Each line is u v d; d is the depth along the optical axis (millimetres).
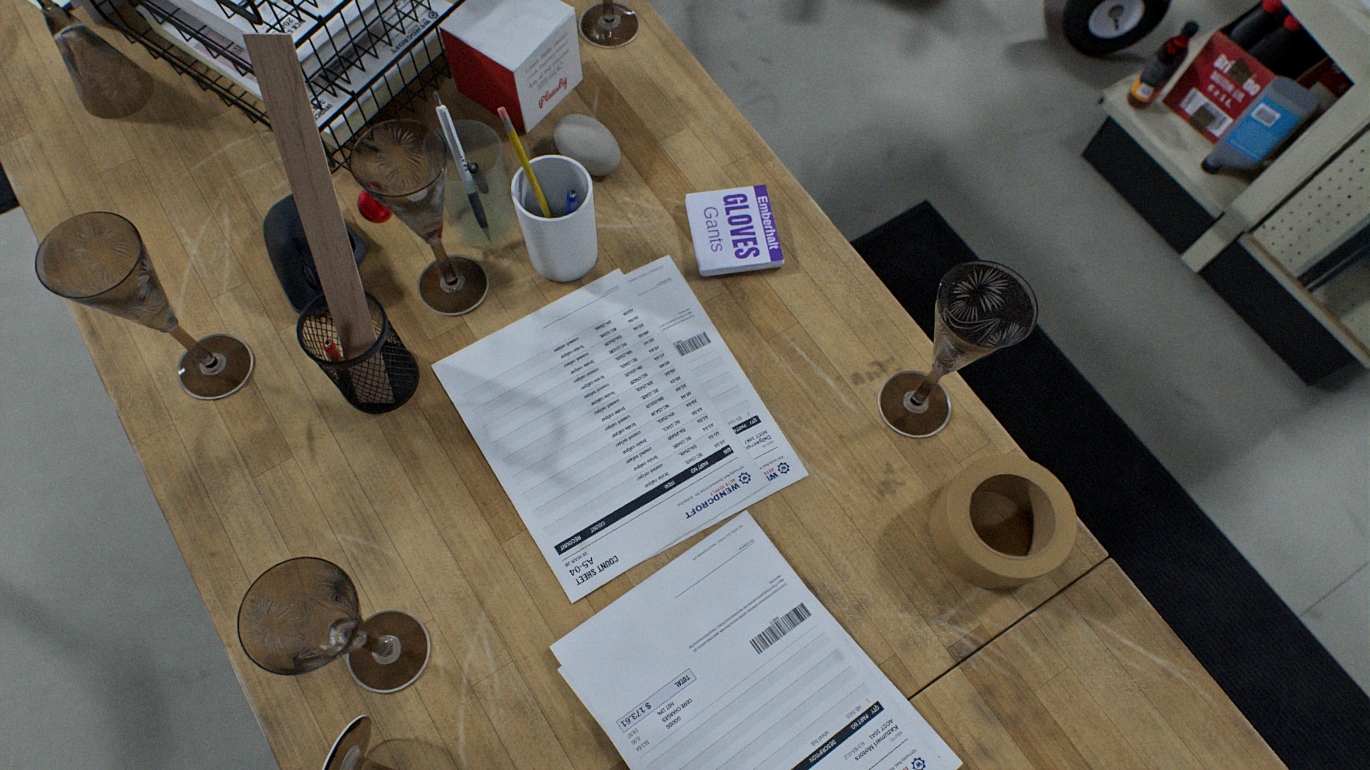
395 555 706
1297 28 1693
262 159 843
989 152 2070
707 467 739
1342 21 1443
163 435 738
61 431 1757
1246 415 1837
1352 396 1860
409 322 783
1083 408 1824
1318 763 1580
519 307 792
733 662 675
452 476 732
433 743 655
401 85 859
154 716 1566
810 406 763
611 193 839
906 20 2214
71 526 1687
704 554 705
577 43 842
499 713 664
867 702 666
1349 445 1818
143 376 758
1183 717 676
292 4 663
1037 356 1866
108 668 1594
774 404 763
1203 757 666
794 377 773
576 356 774
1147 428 1820
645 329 785
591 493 728
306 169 605
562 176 752
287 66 558
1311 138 1583
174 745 1549
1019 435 1799
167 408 747
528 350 774
